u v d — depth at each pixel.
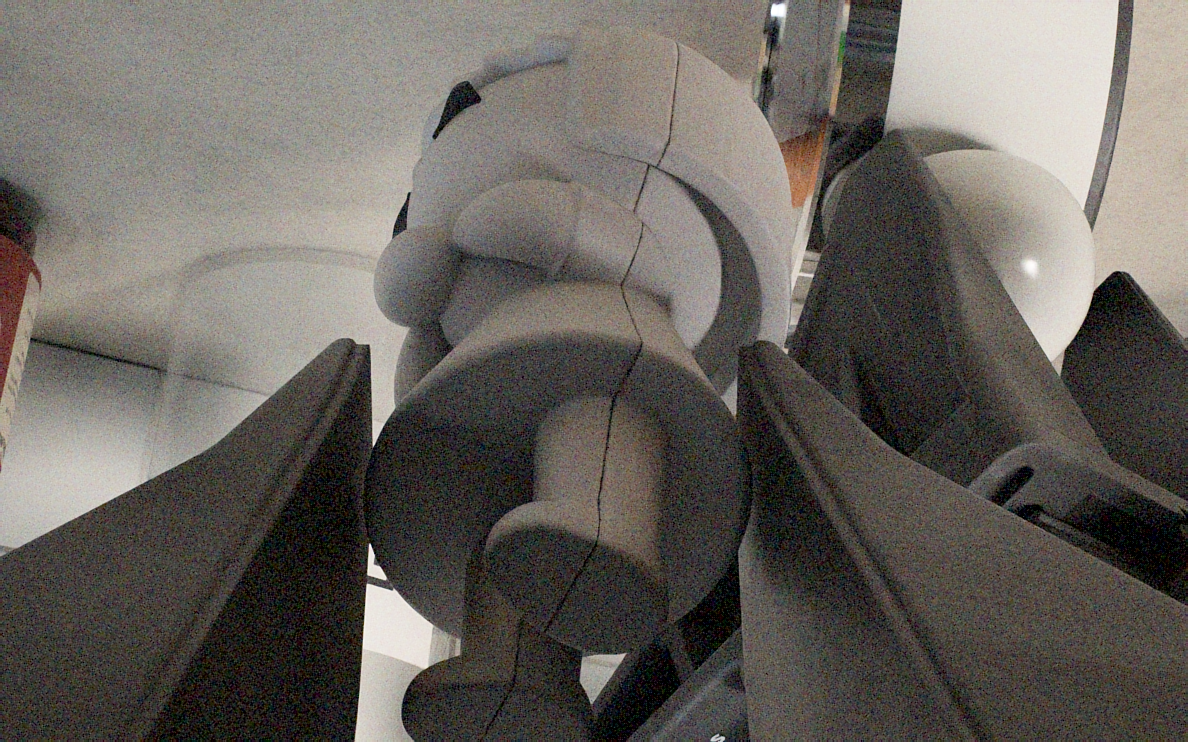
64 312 0.620
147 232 0.556
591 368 0.125
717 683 0.237
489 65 0.159
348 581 0.131
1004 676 0.086
